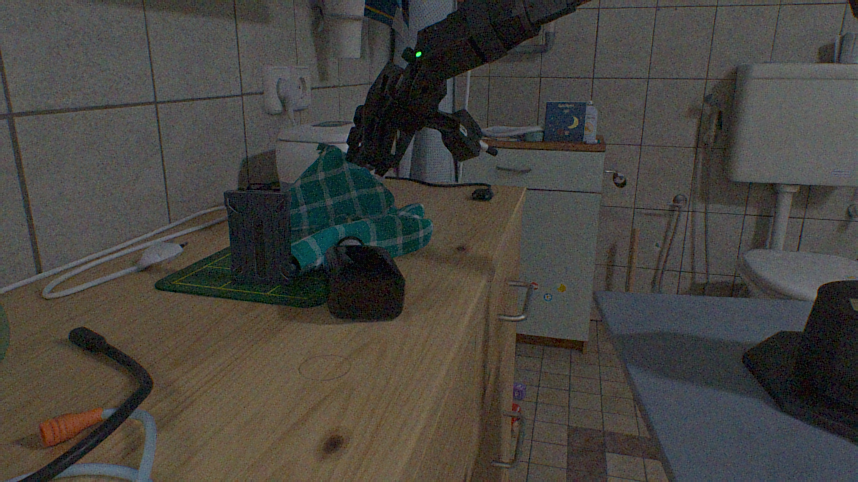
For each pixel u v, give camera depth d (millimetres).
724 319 671
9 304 526
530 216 2158
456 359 460
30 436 344
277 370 418
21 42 572
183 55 801
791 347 588
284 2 1057
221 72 887
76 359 431
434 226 787
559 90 2346
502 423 965
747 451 444
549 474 1608
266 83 1004
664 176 2340
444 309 523
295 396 386
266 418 362
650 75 2255
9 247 575
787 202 2173
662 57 2229
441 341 463
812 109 2032
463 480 575
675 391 523
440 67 591
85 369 418
